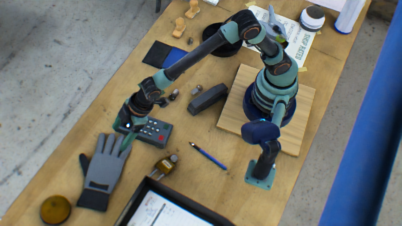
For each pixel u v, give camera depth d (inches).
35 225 59.42
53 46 120.93
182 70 55.13
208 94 70.87
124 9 130.47
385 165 8.83
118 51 122.08
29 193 61.64
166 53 76.53
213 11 83.17
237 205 63.52
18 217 59.76
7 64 116.44
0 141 104.78
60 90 113.74
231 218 62.42
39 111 109.96
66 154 65.22
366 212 8.23
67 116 109.95
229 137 69.26
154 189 63.47
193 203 61.34
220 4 84.30
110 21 127.53
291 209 102.55
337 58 79.89
